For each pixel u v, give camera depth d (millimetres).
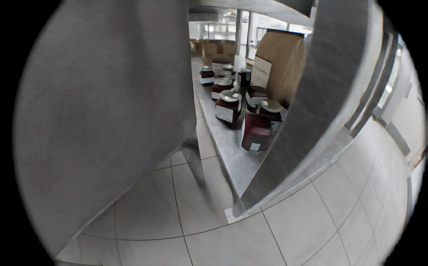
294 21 864
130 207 365
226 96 352
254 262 256
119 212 338
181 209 391
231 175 288
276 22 3097
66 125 53
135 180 168
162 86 134
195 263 255
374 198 282
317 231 294
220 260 267
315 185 442
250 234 332
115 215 324
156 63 110
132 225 315
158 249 273
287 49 286
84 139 76
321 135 57
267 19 3401
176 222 355
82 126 70
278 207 395
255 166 305
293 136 81
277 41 317
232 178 282
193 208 398
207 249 295
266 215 377
